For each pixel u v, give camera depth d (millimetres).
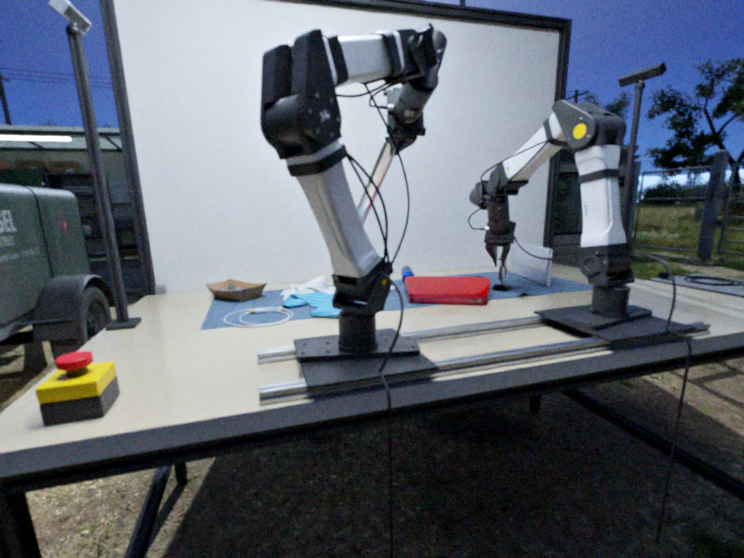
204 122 1181
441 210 1464
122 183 7537
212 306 1047
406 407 579
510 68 1424
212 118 1185
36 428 475
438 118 1386
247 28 1162
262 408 508
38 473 453
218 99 1179
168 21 1103
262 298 1124
